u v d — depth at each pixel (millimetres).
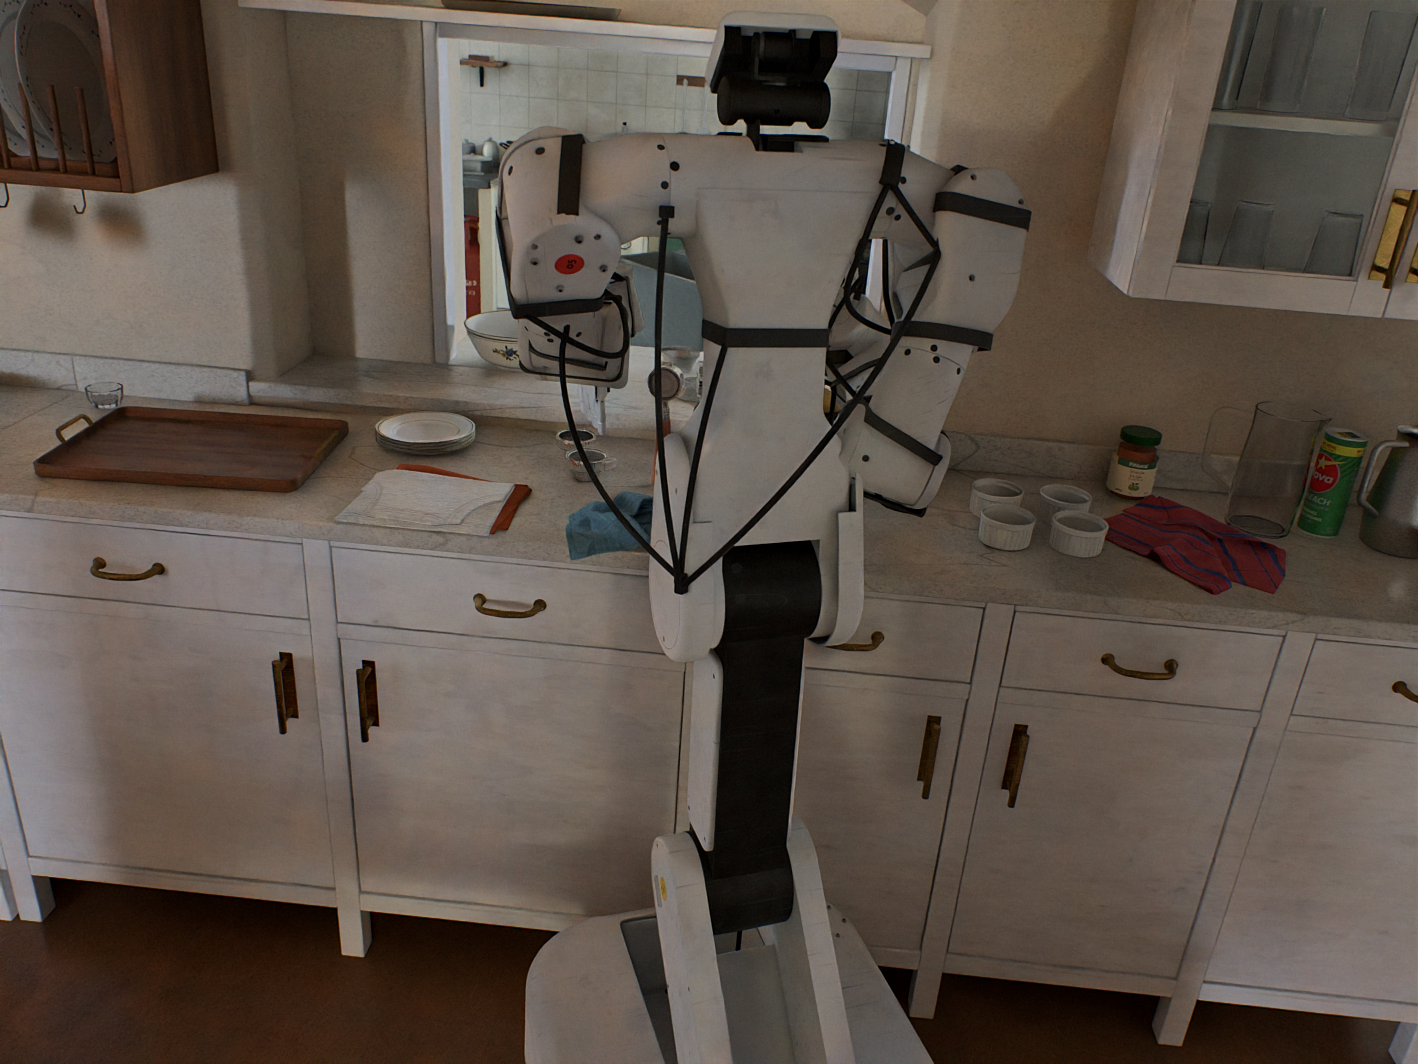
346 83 2131
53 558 1812
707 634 1250
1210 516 1994
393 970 2094
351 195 2216
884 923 1995
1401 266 1646
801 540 1279
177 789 1991
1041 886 1936
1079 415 2082
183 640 1862
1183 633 1717
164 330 2147
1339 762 1792
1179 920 1944
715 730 1340
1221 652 1725
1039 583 1703
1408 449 1835
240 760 1954
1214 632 1712
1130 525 1927
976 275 1204
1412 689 1726
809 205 1164
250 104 1995
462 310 2515
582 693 1846
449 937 2177
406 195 2208
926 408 1244
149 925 2154
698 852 1436
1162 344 2017
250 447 1972
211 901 2221
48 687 1921
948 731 1823
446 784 1942
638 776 1905
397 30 2086
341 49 2107
